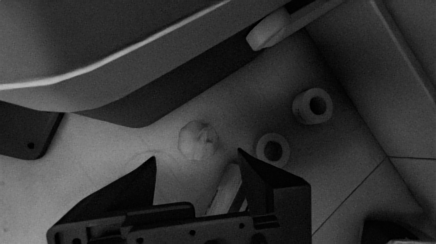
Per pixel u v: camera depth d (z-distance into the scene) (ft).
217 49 0.381
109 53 0.178
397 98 0.956
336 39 1.019
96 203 0.334
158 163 0.850
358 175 1.125
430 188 1.094
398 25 0.858
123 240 0.278
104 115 0.374
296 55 1.095
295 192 0.344
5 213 0.706
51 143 0.759
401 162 1.137
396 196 1.179
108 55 0.178
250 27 0.386
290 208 0.348
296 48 1.100
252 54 0.793
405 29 0.847
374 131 1.154
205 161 0.905
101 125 0.808
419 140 0.991
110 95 0.250
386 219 1.143
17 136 0.705
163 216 0.293
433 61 0.837
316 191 1.044
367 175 1.141
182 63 0.305
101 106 0.296
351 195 1.099
